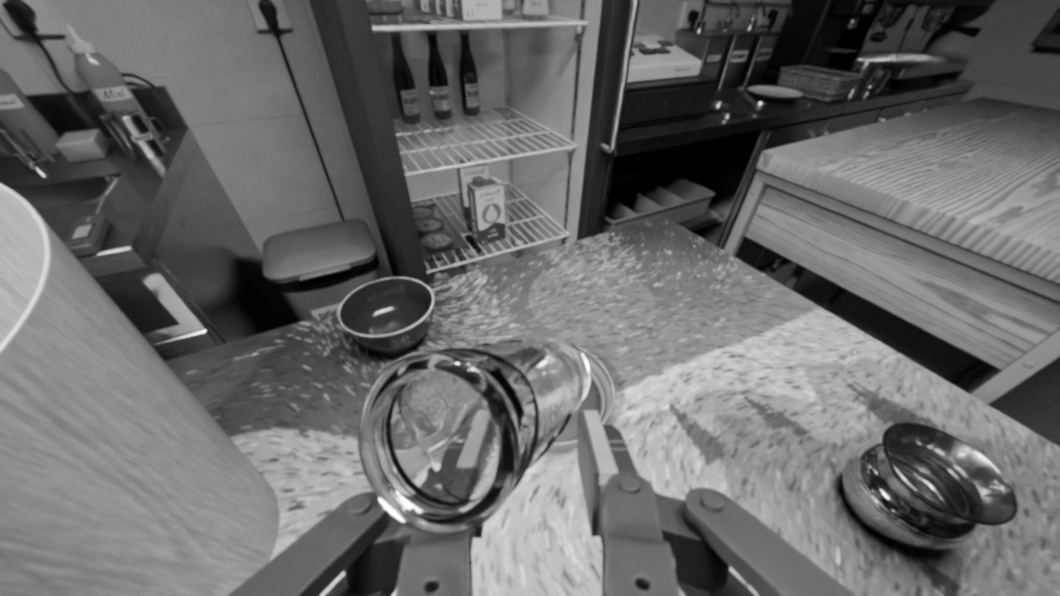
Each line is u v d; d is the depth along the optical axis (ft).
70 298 0.696
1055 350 1.617
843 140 2.529
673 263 2.659
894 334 5.815
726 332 2.142
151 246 2.097
